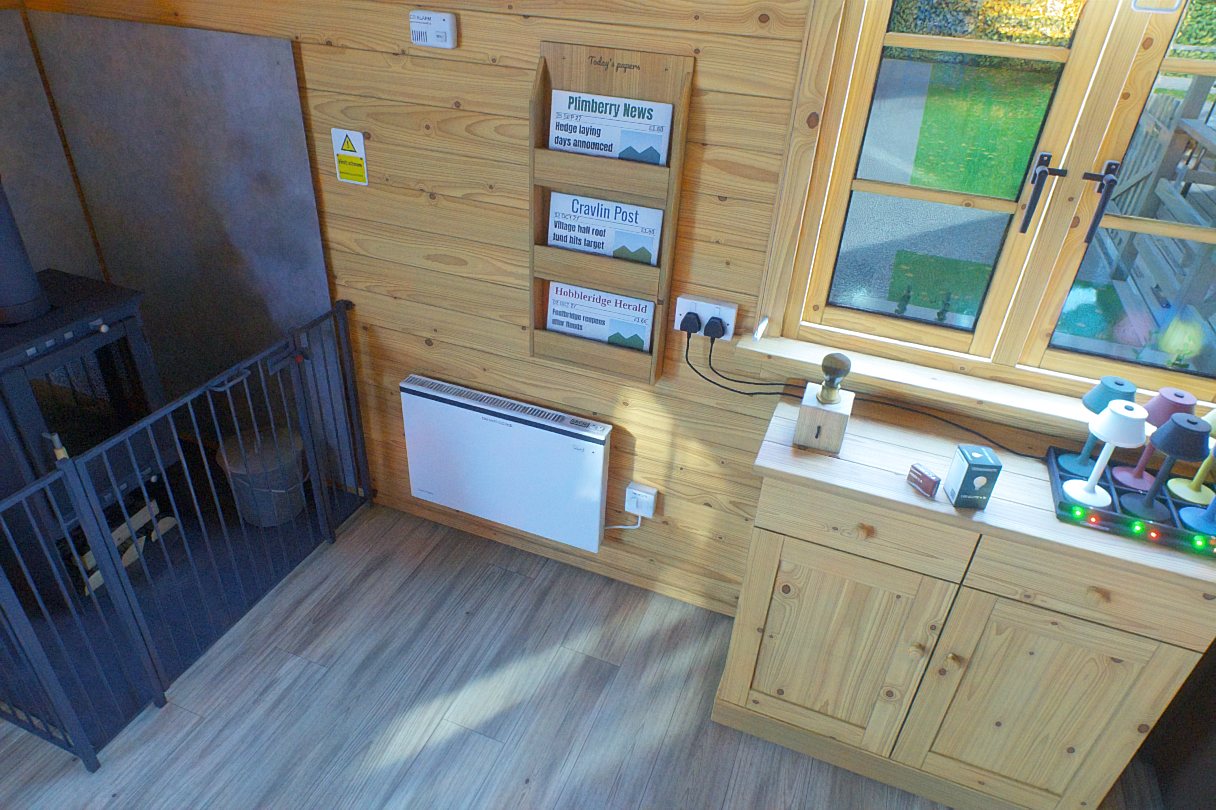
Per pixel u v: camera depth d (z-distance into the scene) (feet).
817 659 5.930
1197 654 4.709
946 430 5.617
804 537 5.385
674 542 7.551
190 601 7.498
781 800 6.099
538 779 6.151
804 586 5.630
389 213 6.916
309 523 7.888
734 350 6.292
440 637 7.319
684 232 5.960
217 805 5.849
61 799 5.831
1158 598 4.628
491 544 8.446
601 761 6.310
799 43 5.034
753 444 6.662
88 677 6.710
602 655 7.230
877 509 5.056
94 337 6.585
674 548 7.589
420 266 7.074
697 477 7.061
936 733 5.842
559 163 5.823
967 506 4.837
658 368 6.459
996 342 5.516
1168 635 4.720
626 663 7.164
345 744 6.329
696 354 6.442
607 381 6.921
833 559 5.384
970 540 4.911
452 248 6.844
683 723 6.650
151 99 7.187
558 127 5.828
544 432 7.076
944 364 5.690
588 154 5.820
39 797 5.836
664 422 6.900
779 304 5.890
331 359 7.973
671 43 5.328
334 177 6.950
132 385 7.374
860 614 5.562
